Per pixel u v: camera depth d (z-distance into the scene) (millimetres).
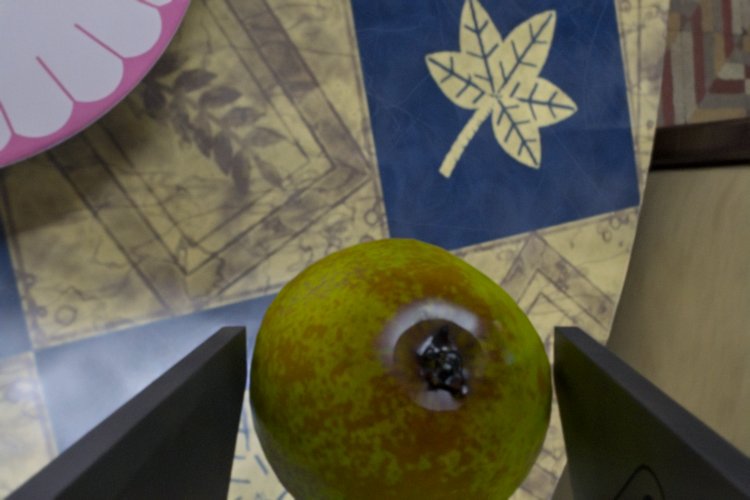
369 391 98
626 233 362
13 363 245
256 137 278
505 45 325
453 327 101
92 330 256
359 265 113
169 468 83
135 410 78
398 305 102
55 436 252
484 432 99
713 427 312
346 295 107
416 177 309
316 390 102
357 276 110
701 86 1419
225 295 276
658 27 365
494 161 325
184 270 269
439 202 314
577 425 107
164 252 266
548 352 344
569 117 342
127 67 233
